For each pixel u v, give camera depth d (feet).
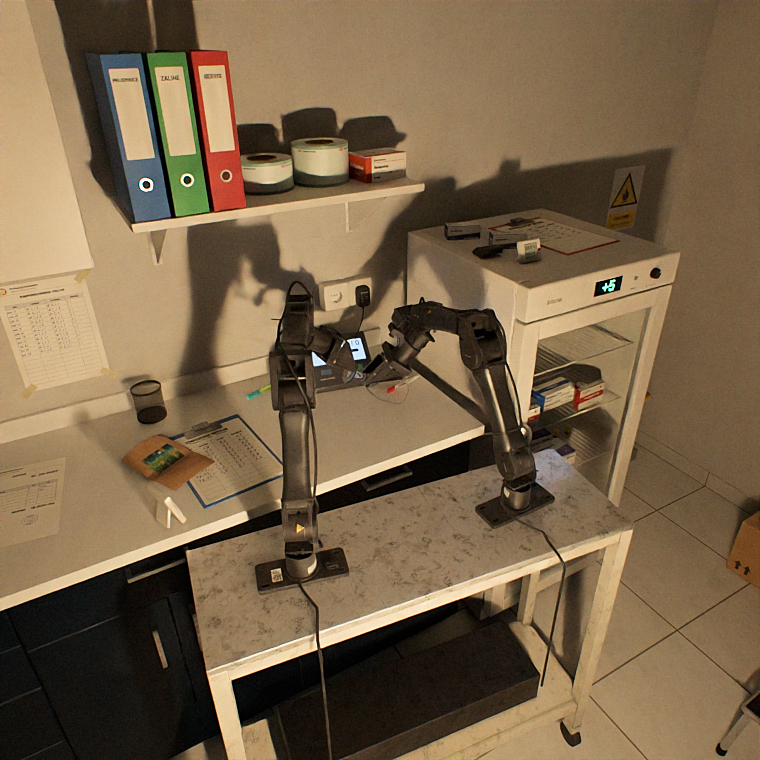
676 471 9.490
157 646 4.704
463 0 5.705
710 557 7.943
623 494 9.038
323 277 6.250
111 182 4.909
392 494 4.782
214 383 6.093
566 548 4.284
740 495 8.678
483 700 5.218
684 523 8.493
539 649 5.990
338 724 5.034
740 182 7.595
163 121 4.041
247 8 4.849
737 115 7.422
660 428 9.665
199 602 3.897
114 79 3.805
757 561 7.389
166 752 5.462
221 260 5.640
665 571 7.748
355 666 6.644
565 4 6.263
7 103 3.571
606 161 7.508
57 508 4.580
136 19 4.520
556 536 4.364
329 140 5.244
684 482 9.258
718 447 8.831
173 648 4.953
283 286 6.070
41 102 3.649
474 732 5.291
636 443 10.142
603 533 4.384
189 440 5.301
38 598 4.131
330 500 5.099
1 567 4.079
